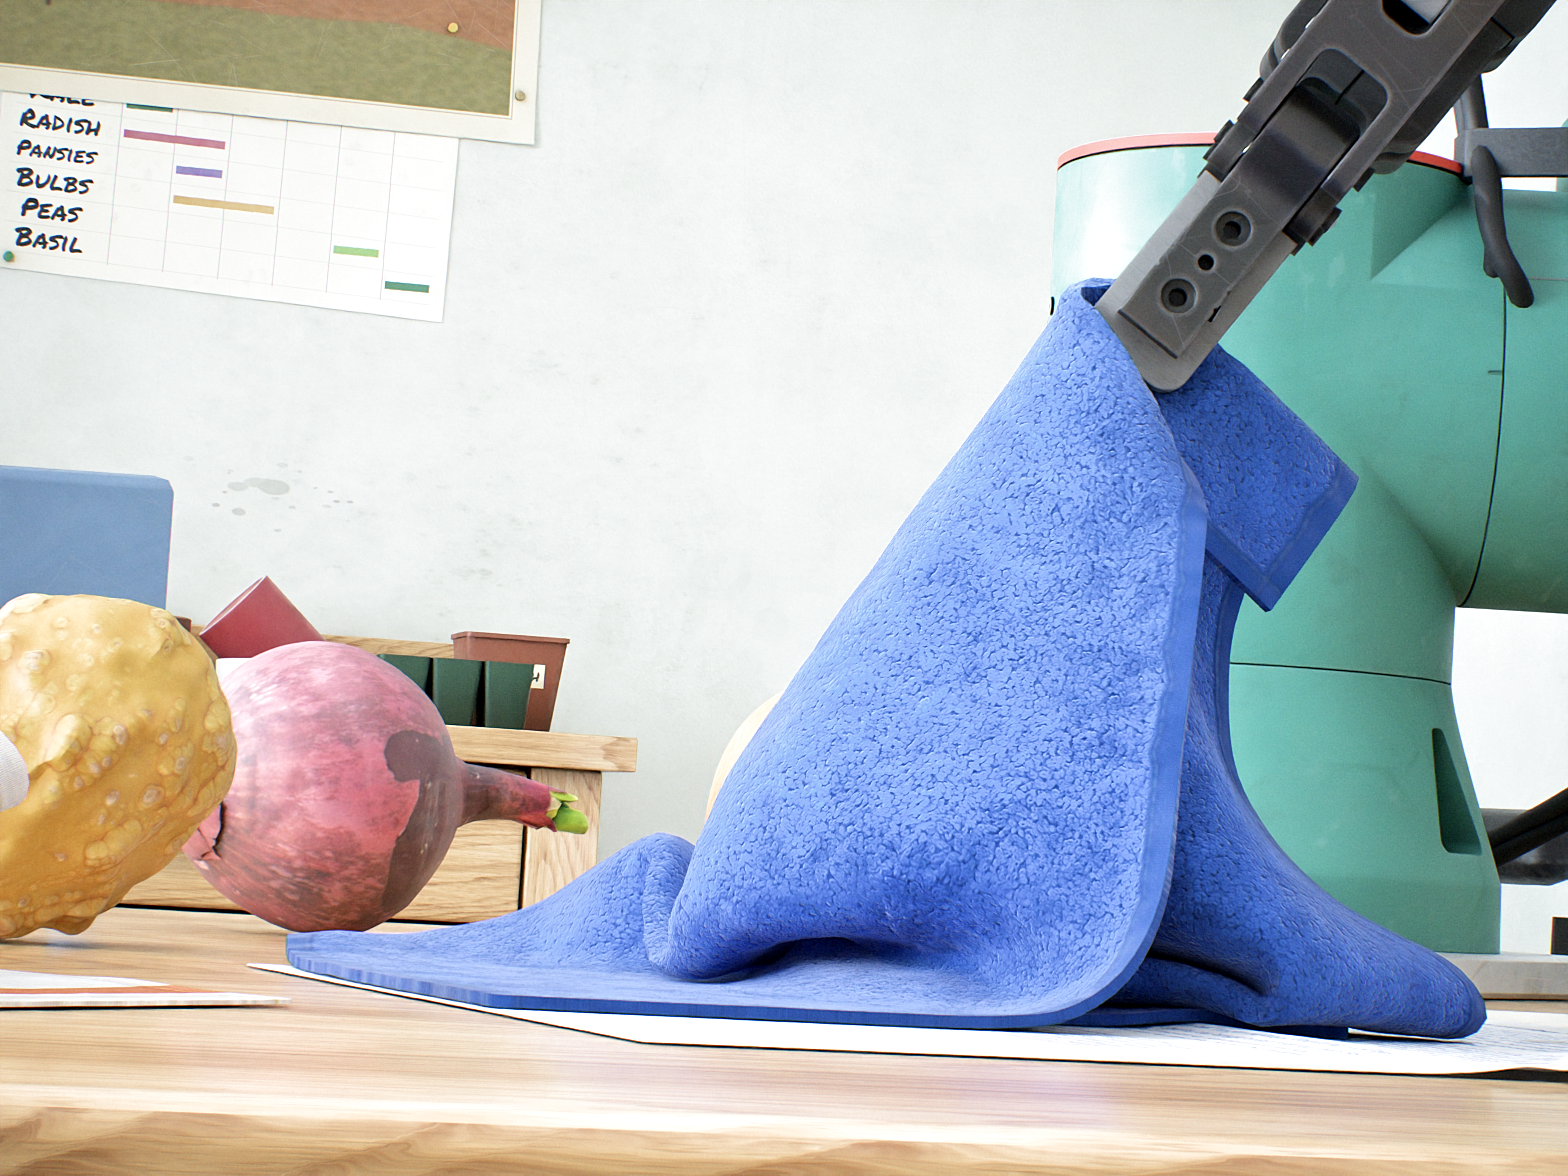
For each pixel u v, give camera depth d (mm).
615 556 3862
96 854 801
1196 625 709
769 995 693
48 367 3709
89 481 1467
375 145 3809
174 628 818
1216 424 750
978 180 3991
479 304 3834
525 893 3264
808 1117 432
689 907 721
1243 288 746
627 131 3885
